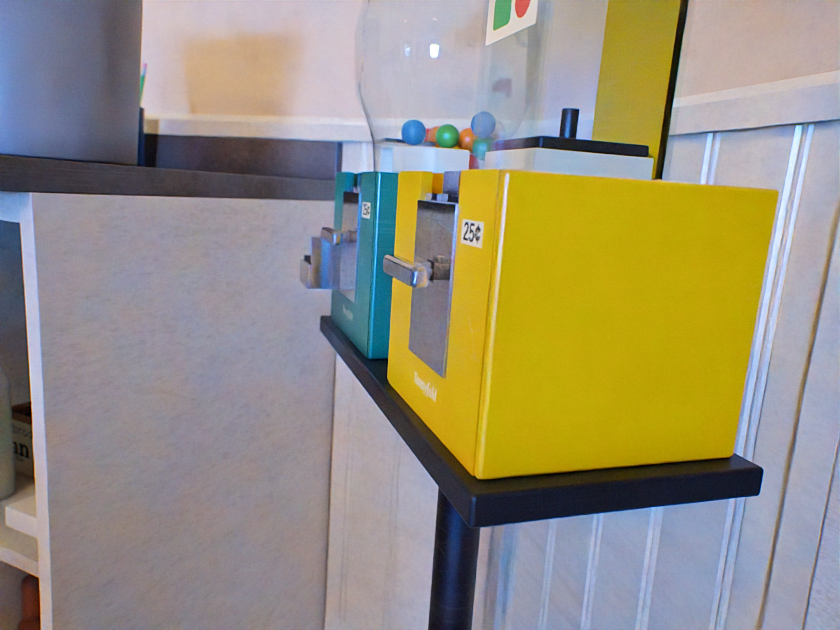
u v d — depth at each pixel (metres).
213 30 1.071
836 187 0.458
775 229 0.505
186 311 0.750
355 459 1.070
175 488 0.777
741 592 0.540
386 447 1.039
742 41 0.543
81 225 0.616
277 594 1.009
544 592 0.849
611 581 0.707
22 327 0.945
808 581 0.472
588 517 0.748
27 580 0.984
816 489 0.464
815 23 0.481
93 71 0.625
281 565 1.006
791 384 0.492
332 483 1.100
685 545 0.600
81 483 0.659
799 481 0.477
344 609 1.132
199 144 1.093
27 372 0.962
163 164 1.137
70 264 0.612
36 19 0.581
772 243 0.508
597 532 0.732
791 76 0.499
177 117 1.129
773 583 0.499
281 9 1.006
